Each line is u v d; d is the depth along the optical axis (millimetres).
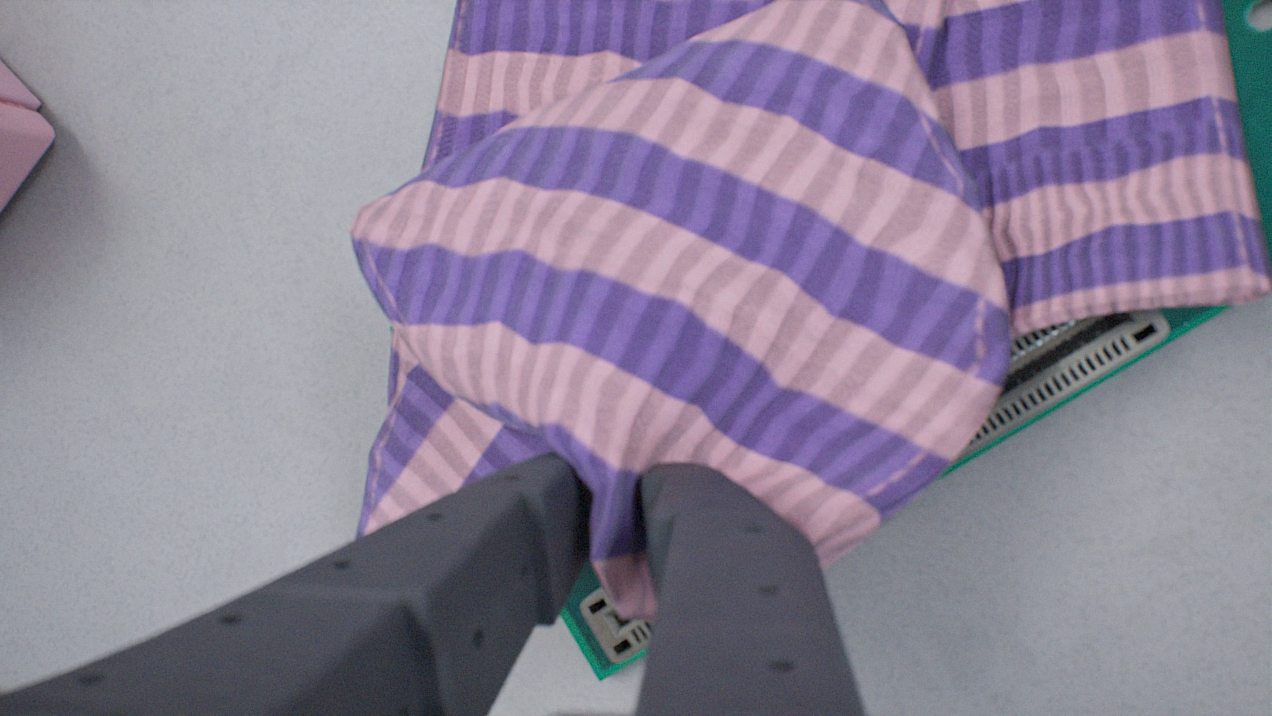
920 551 141
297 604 80
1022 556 138
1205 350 131
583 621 150
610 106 122
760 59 120
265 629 76
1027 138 128
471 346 117
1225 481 131
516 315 114
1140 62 125
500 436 137
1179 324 129
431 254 125
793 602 77
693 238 111
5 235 176
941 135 114
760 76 119
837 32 119
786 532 88
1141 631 134
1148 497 134
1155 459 133
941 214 111
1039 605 137
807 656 70
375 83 158
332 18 160
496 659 93
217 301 167
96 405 173
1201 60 122
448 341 120
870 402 109
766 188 113
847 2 120
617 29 141
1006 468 138
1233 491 131
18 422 177
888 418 107
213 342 167
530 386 109
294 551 165
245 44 163
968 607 140
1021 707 138
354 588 82
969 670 140
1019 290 118
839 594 144
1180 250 112
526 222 118
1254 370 130
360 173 159
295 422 164
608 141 119
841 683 68
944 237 110
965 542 139
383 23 157
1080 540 136
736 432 112
